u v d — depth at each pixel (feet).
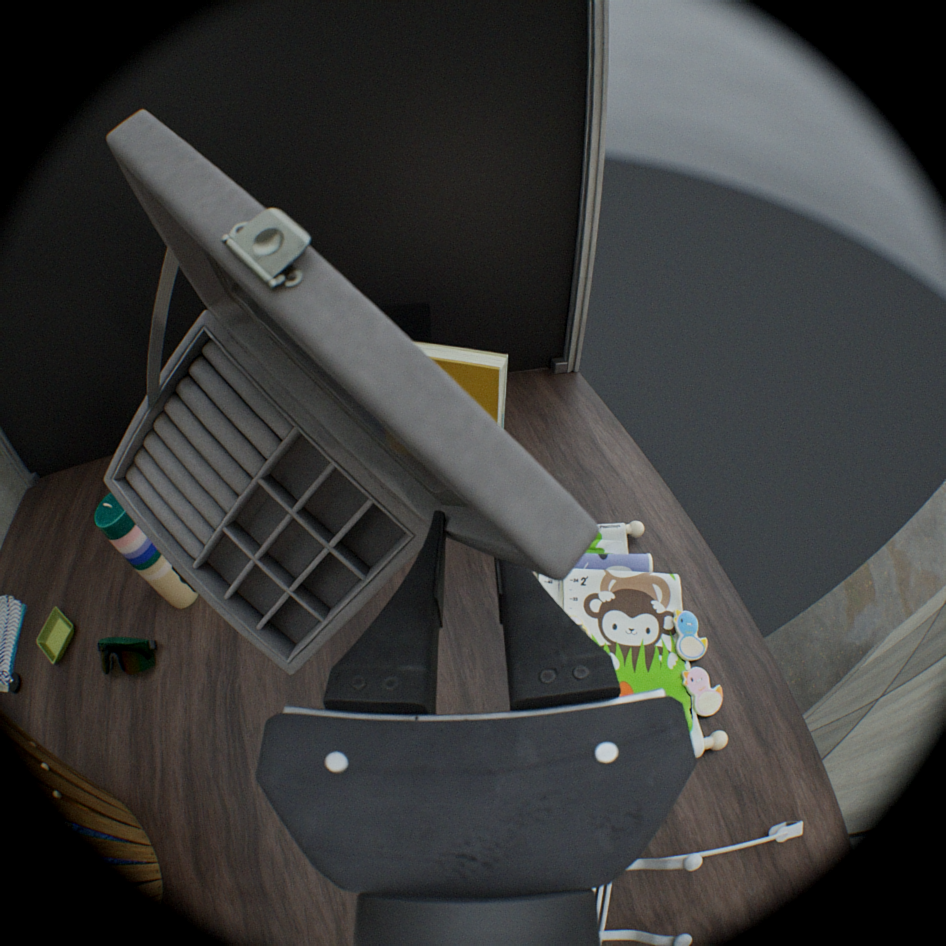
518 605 0.423
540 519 0.292
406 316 2.476
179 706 1.259
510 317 2.665
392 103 1.534
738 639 1.498
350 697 0.324
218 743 1.180
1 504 1.900
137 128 0.210
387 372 0.270
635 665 1.442
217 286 0.612
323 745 0.273
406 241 2.136
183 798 0.962
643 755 0.247
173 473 0.740
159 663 1.384
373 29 1.175
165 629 1.514
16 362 1.561
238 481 0.756
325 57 1.234
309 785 0.238
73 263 1.422
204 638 1.514
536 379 2.922
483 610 1.688
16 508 2.116
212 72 1.065
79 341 1.760
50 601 1.473
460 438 0.280
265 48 1.079
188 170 0.231
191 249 0.473
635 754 0.249
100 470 2.292
